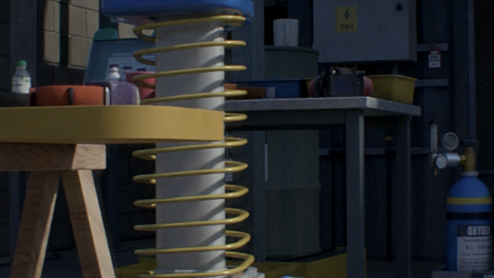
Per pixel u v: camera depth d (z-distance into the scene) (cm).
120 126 147.9
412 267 573.7
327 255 470.5
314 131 480.2
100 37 394.6
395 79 330.3
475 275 314.5
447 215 324.1
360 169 298.3
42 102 160.3
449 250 323.0
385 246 622.4
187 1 248.5
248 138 408.6
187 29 255.6
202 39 255.2
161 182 256.6
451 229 322.2
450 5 613.9
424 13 616.1
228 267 288.0
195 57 255.2
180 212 254.9
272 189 463.0
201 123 161.4
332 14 616.2
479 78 837.2
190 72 250.6
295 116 306.1
